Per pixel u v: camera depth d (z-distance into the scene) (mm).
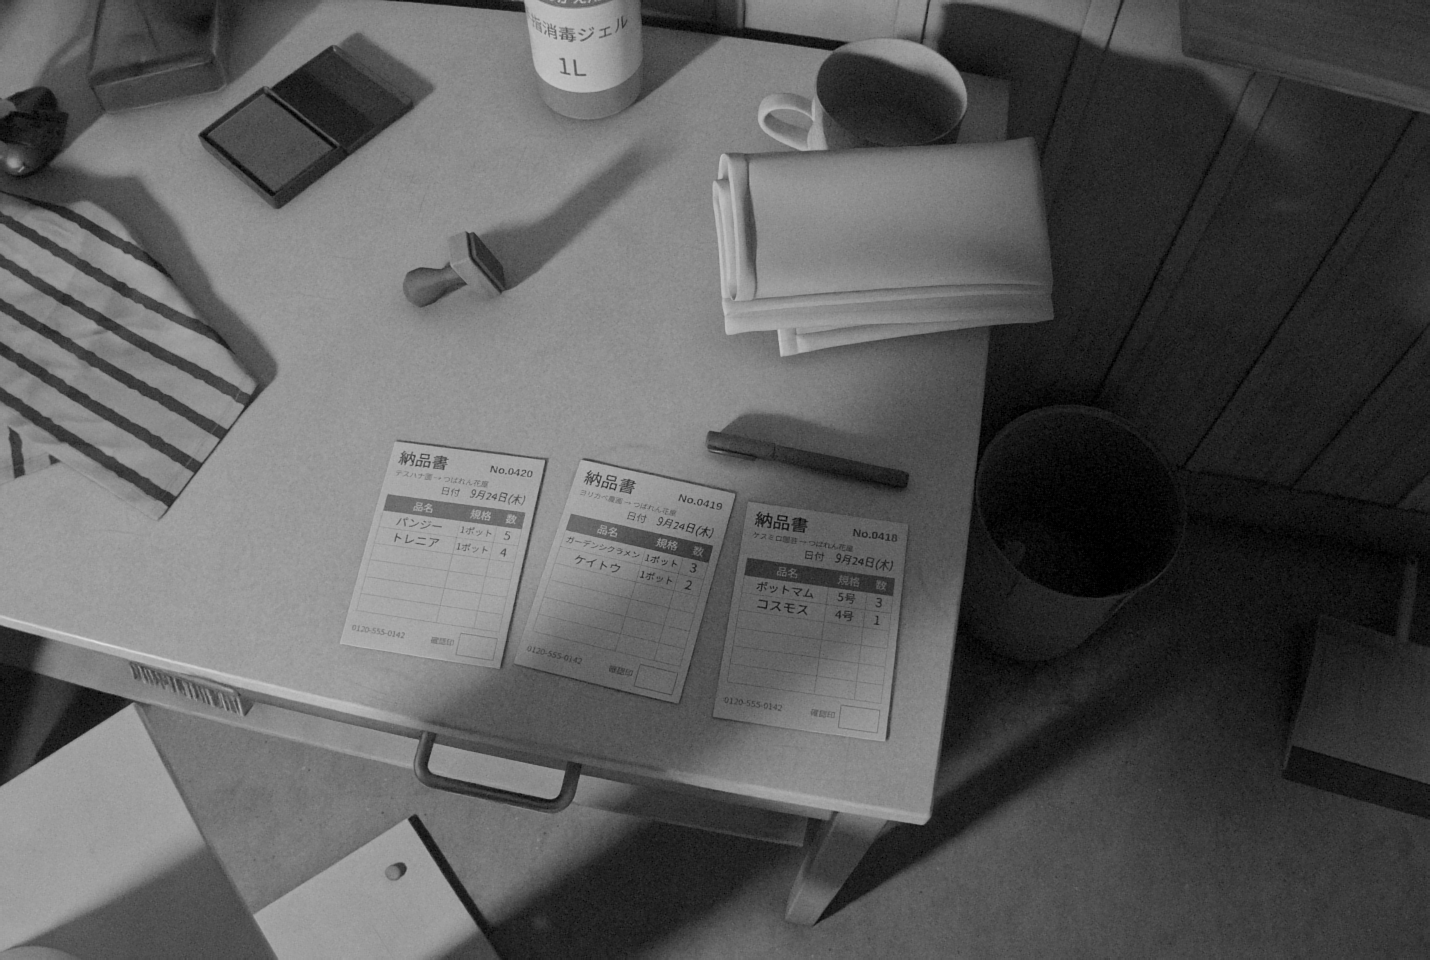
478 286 879
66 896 694
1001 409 1505
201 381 864
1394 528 1549
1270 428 1420
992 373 1440
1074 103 1035
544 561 807
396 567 802
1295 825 1443
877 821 831
